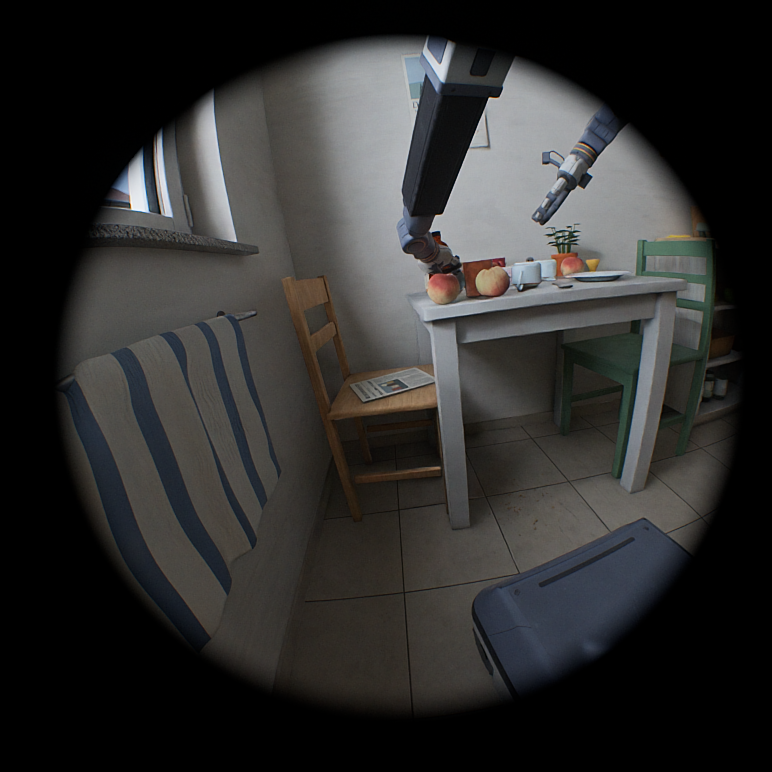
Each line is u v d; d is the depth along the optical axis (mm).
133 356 302
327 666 625
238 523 433
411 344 1387
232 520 424
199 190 709
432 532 993
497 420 1526
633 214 1225
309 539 957
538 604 482
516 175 1166
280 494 819
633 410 974
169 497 320
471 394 1486
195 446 379
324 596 813
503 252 1270
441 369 795
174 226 641
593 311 780
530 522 965
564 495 1049
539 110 1075
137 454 291
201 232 746
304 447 1075
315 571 899
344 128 1082
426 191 495
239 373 525
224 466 442
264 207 982
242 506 462
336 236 1220
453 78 300
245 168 844
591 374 1481
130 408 288
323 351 1380
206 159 684
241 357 550
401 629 701
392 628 706
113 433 255
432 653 634
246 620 534
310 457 1123
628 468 986
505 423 1534
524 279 811
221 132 692
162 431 323
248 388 560
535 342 1411
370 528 1046
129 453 277
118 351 290
